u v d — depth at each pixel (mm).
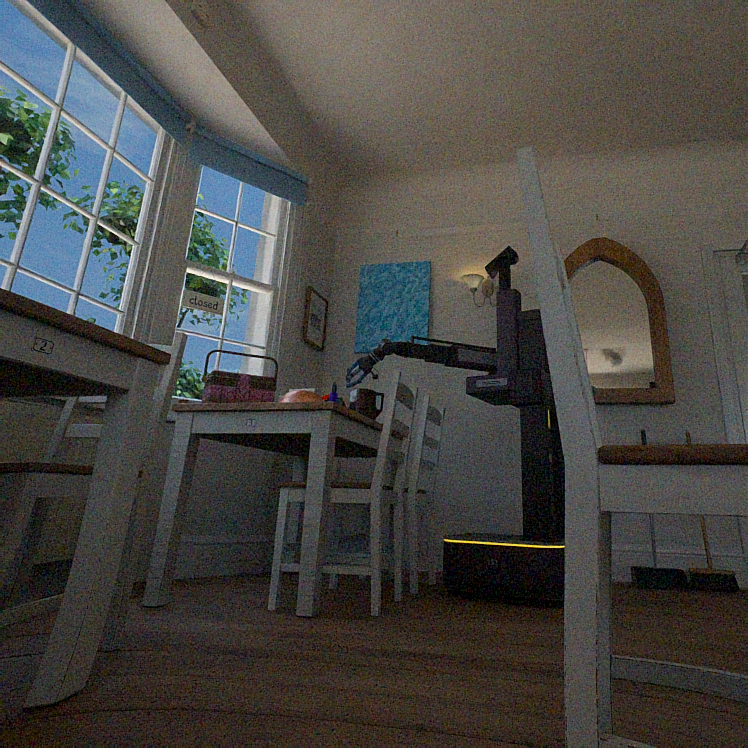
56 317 1150
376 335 3932
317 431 2113
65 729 1081
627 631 1849
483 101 3463
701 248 3652
